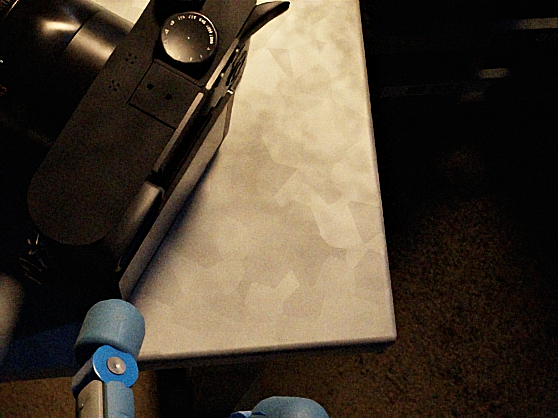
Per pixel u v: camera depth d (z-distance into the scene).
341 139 0.528
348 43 0.538
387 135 1.311
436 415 1.246
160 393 1.229
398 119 1.316
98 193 0.427
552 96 1.297
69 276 0.492
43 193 0.426
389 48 1.104
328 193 0.522
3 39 0.453
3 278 0.503
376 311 0.512
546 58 1.307
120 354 0.390
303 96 0.531
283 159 0.524
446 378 1.256
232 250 0.513
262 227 0.516
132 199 0.428
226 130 0.508
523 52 1.207
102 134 0.432
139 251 0.453
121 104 0.435
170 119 0.435
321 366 1.248
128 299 0.505
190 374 1.230
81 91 0.452
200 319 0.505
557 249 1.297
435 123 1.318
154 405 1.226
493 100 1.291
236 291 0.509
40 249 0.435
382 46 1.097
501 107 1.315
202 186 0.518
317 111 0.530
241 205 0.518
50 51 0.453
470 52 1.301
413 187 1.300
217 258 0.512
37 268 0.445
